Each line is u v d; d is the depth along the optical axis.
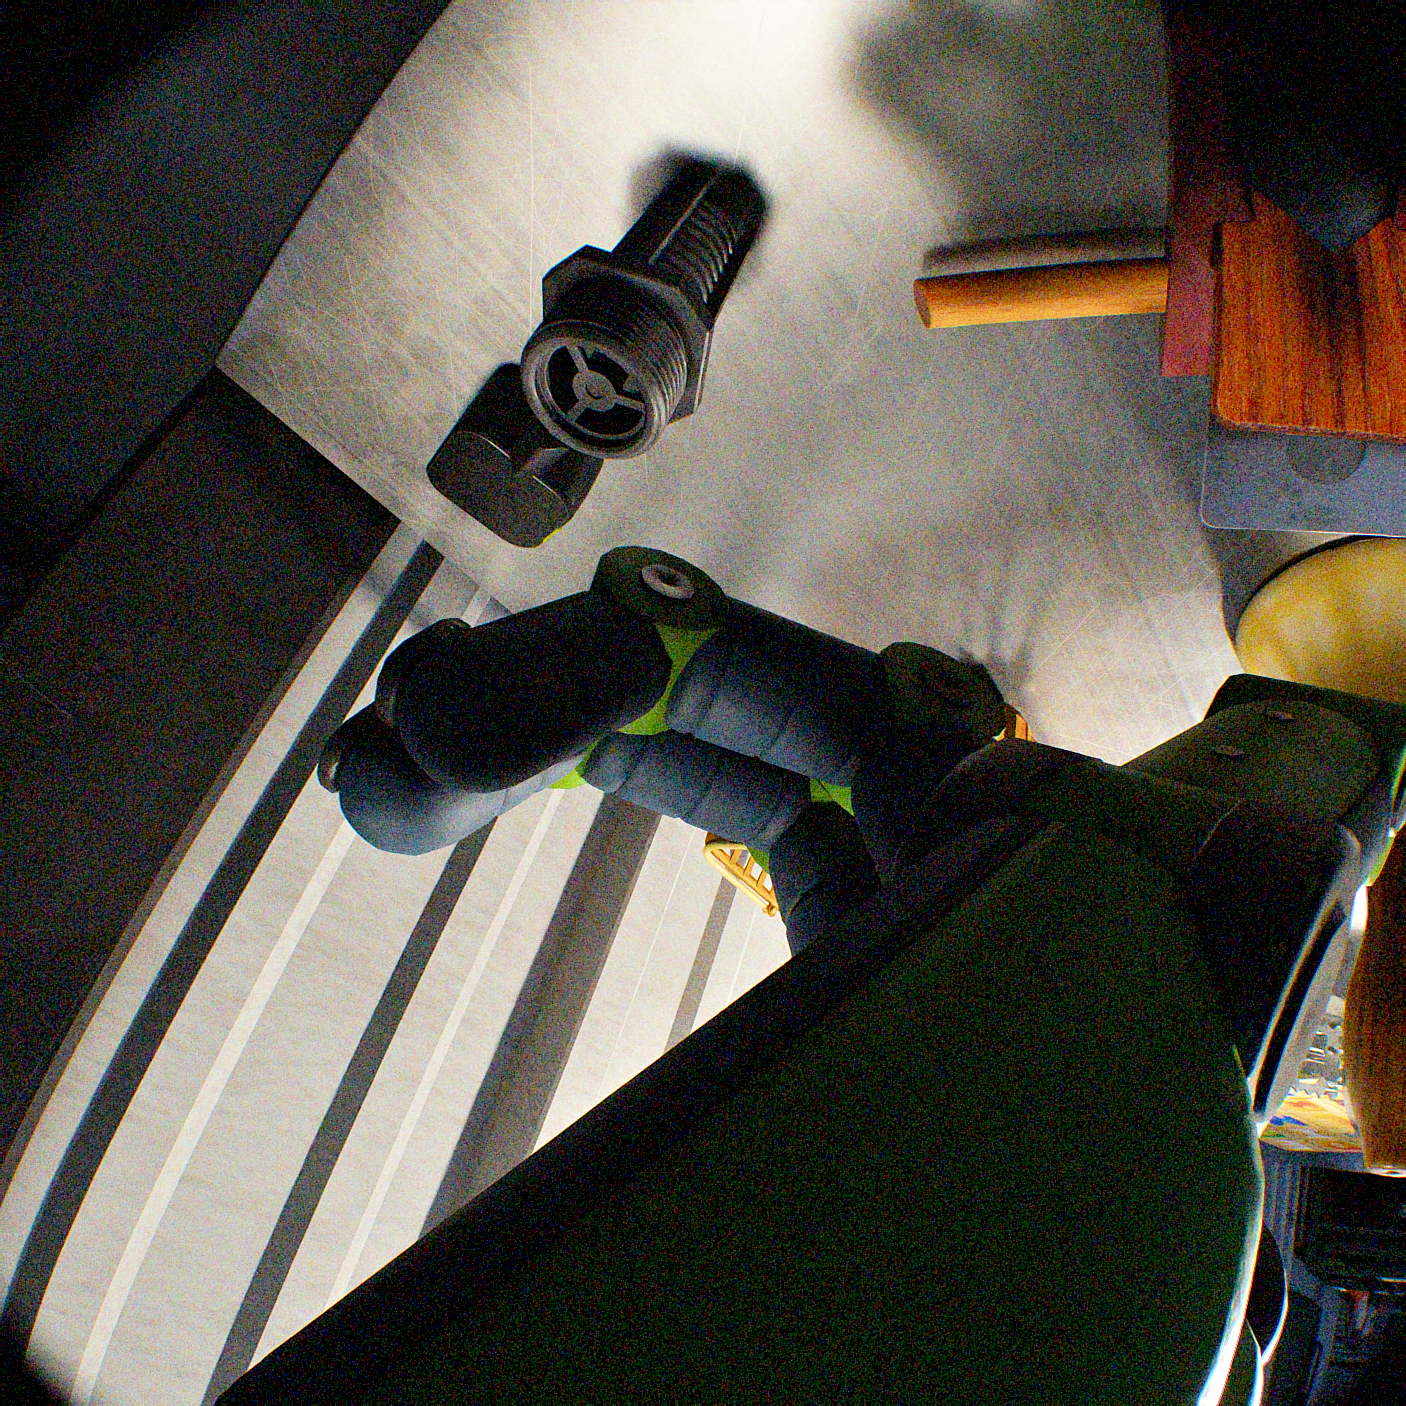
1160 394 0.188
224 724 0.294
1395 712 0.062
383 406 0.282
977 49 0.137
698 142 0.172
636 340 0.151
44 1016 0.240
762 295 0.202
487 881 0.384
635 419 0.175
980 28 0.134
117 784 0.265
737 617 0.079
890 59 0.144
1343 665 0.202
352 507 0.338
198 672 0.288
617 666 0.070
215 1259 0.284
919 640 0.301
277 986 0.316
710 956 0.490
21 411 1.984
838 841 0.091
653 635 0.074
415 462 0.305
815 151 0.166
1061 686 0.296
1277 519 0.143
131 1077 0.270
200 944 0.293
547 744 0.065
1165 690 0.279
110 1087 0.266
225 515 0.299
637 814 0.453
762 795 0.094
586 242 0.203
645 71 0.160
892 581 0.278
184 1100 0.280
